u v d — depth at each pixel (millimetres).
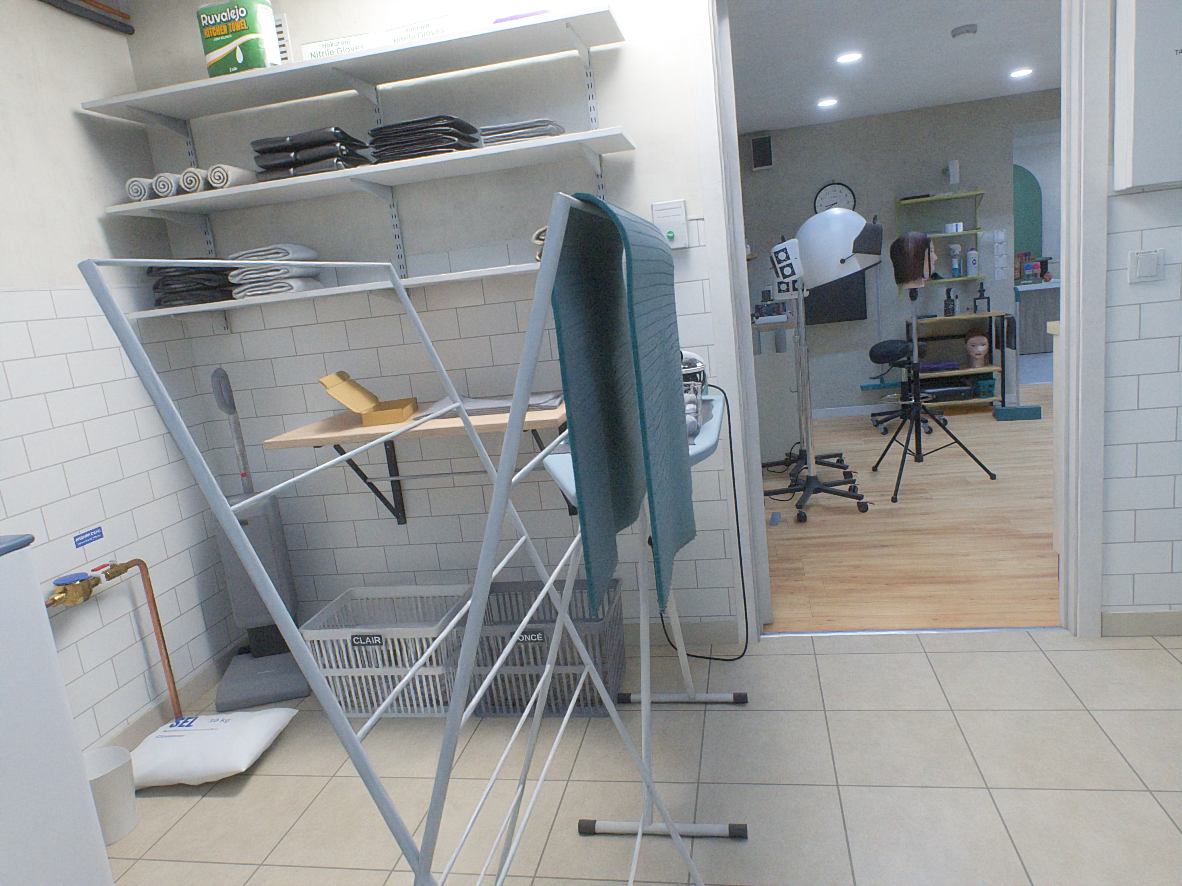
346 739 738
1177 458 2257
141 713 2438
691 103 2299
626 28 2288
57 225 2270
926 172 5699
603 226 897
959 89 5092
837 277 3598
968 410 5865
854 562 3207
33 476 2135
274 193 2386
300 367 2713
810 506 4005
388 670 2367
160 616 2542
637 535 2614
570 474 1475
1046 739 1944
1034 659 2317
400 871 1745
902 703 2170
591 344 846
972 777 1837
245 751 2132
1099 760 1845
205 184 2353
